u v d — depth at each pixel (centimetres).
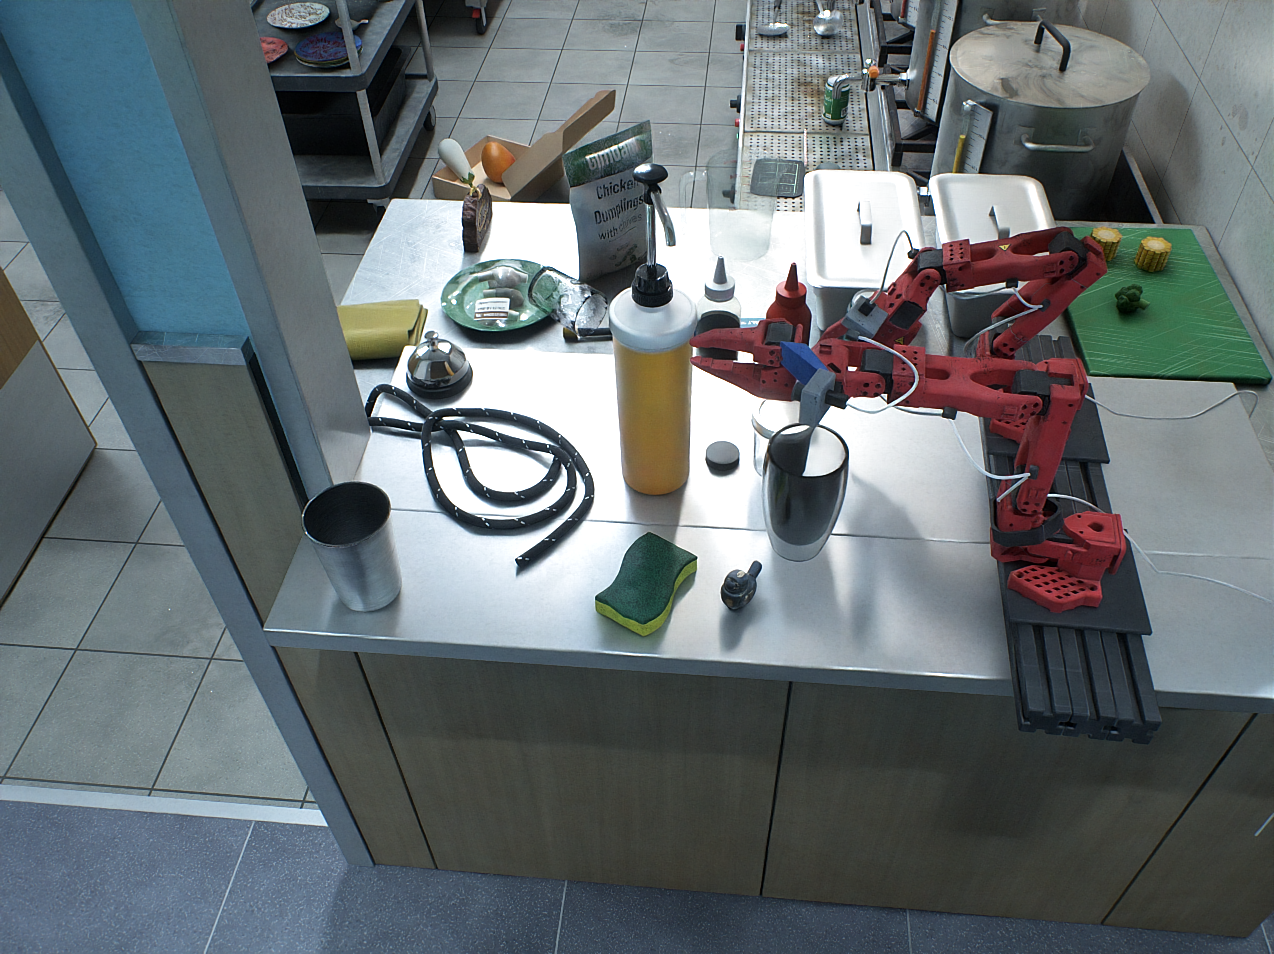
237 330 105.0
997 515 103.3
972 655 106.7
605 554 116.9
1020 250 110.2
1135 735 98.3
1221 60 175.1
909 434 129.5
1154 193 200.7
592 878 185.8
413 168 364.4
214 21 87.7
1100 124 180.4
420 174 361.4
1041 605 105.1
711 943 179.7
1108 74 182.8
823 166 220.0
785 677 107.8
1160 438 128.1
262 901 186.3
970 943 178.9
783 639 108.5
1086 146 177.0
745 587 108.5
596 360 140.6
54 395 249.0
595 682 140.9
